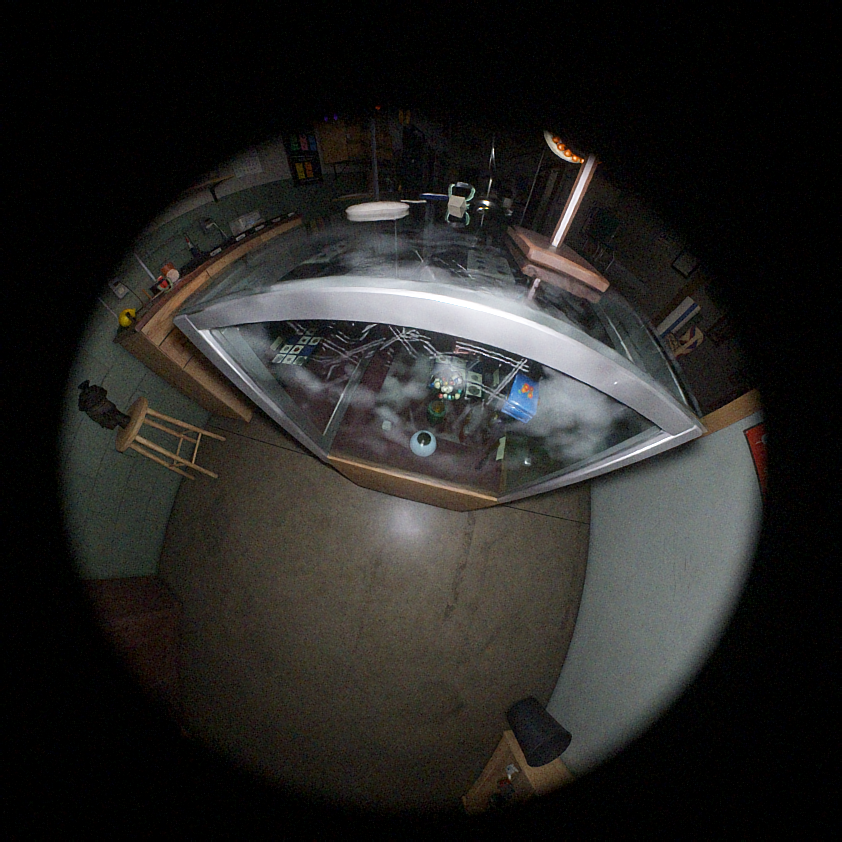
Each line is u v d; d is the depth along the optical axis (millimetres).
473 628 787
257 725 463
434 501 754
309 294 89
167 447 818
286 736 467
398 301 89
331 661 705
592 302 171
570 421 1187
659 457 563
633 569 566
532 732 387
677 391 86
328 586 840
